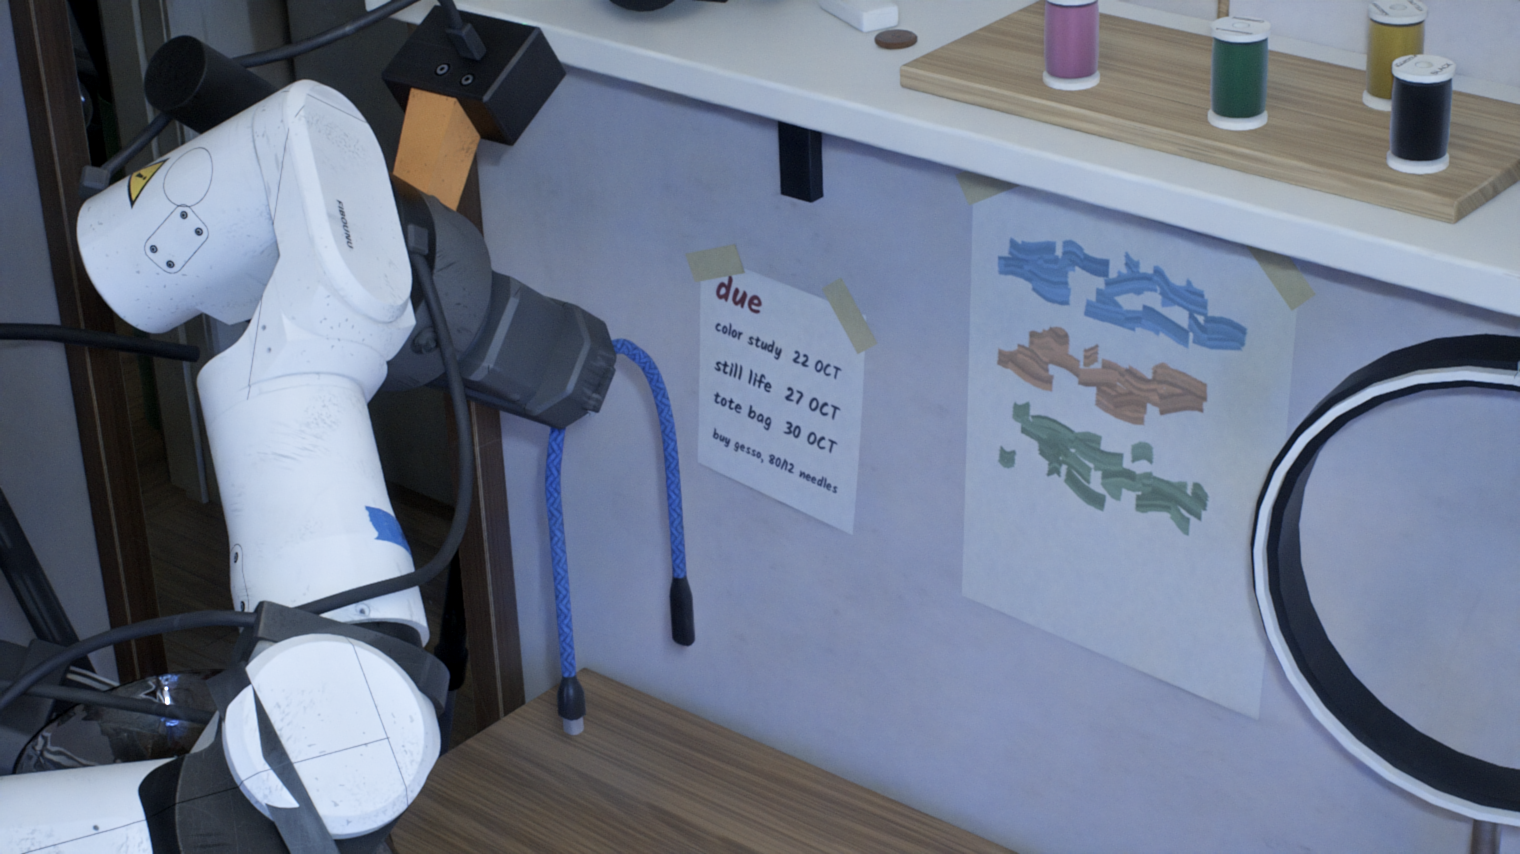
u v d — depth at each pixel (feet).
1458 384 4.295
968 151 4.514
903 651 6.004
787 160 5.632
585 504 6.496
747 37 4.931
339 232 3.846
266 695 3.493
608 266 6.151
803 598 6.143
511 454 6.600
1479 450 4.904
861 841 5.953
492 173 6.281
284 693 3.504
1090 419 5.433
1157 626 5.505
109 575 7.754
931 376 5.662
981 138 4.490
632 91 5.906
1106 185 4.364
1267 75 4.364
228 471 3.813
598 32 4.983
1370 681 5.240
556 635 6.743
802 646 6.202
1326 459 5.119
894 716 6.096
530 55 4.275
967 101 4.608
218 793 3.451
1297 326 5.052
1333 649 4.699
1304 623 4.657
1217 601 5.387
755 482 6.085
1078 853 5.892
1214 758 5.555
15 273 7.672
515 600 6.768
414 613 3.756
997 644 5.819
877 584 5.980
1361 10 4.735
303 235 3.825
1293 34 4.836
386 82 4.347
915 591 5.915
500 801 6.131
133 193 3.992
